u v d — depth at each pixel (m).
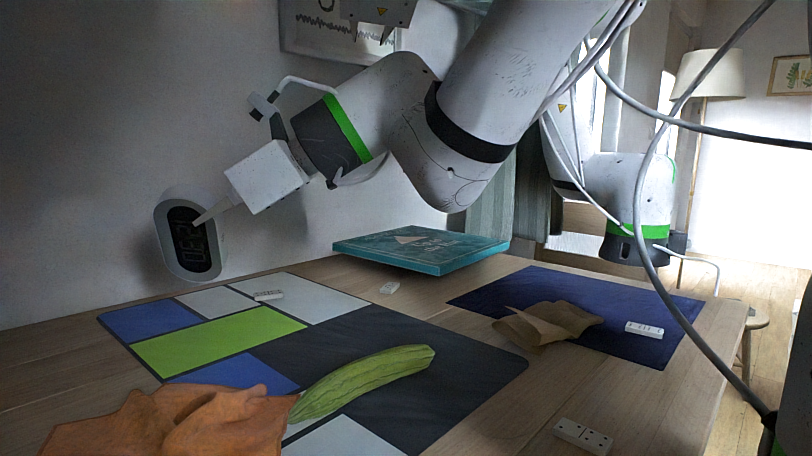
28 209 0.636
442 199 0.495
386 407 0.448
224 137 0.836
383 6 0.822
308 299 0.750
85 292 0.704
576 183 0.994
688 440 0.407
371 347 0.578
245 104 0.858
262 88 0.880
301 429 0.412
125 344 0.576
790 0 3.570
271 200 0.524
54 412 0.435
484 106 0.417
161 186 0.765
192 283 0.830
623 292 0.813
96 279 0.712
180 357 0.544
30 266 0.647
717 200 4.081
